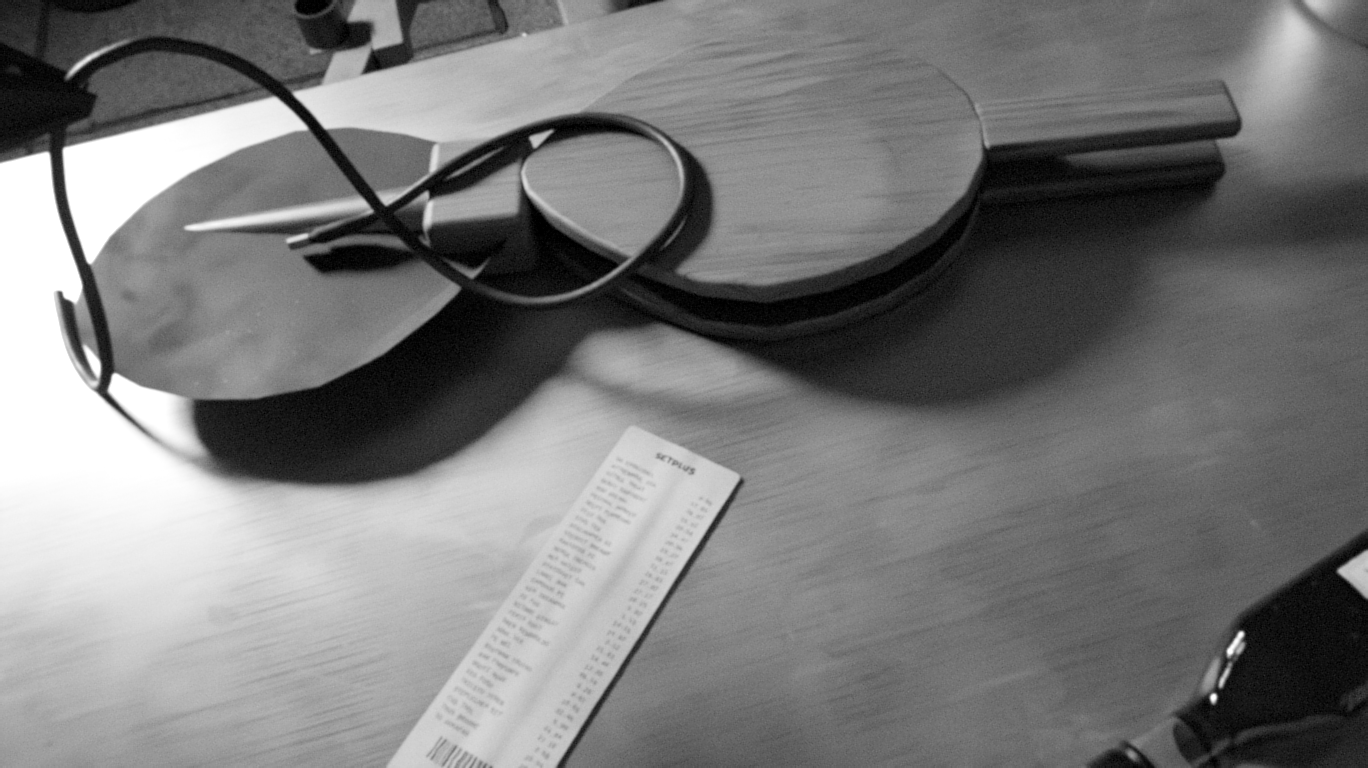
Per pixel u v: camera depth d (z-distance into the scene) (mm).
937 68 574
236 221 573
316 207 570
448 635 470
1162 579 457
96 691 470
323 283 550
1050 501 480
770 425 513
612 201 542
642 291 545
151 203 585
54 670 476
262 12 2373
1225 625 444
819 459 501
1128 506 476
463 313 564
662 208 536
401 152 594
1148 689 433
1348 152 573
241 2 2398
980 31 646
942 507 483
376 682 461
